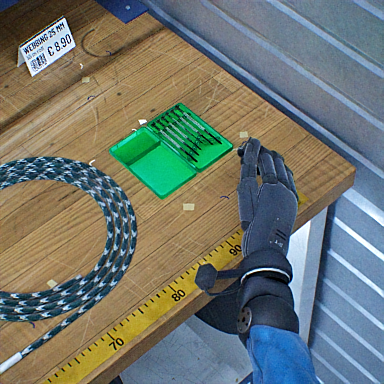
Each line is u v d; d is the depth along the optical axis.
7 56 1.436
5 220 1.239
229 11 1.348
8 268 1.191
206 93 1.377
